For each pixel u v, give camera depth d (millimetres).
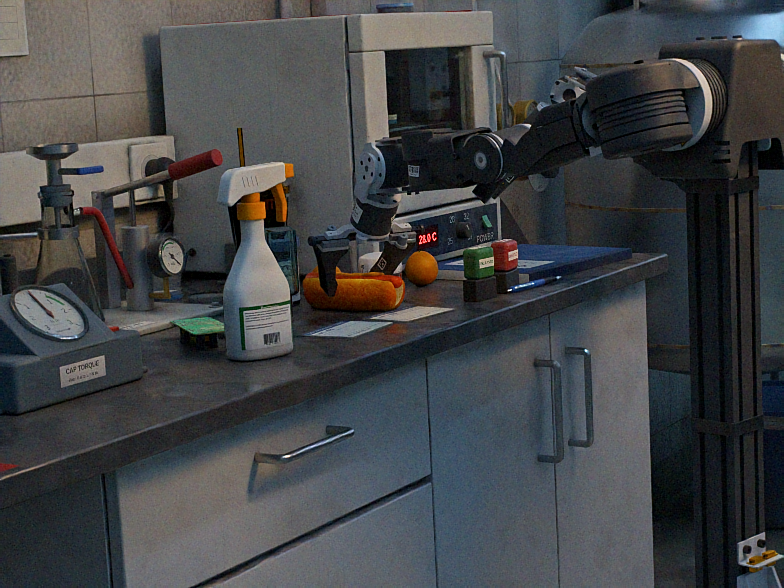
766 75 1937
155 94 2706
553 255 2641
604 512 2640
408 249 2298
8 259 1898
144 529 1700
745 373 1995
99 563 1690
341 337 2084
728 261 1958
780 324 3356
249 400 1775
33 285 1832
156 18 2701
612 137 1837
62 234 2174
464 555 2264
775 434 4196
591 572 2608
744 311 1984
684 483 4669
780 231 3329
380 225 2218
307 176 2544
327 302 2293
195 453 1765
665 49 1961
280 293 1968
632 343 2708
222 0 2844
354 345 2029
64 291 1863
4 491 1476
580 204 3541
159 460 1716
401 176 2181
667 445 4556
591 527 2602
